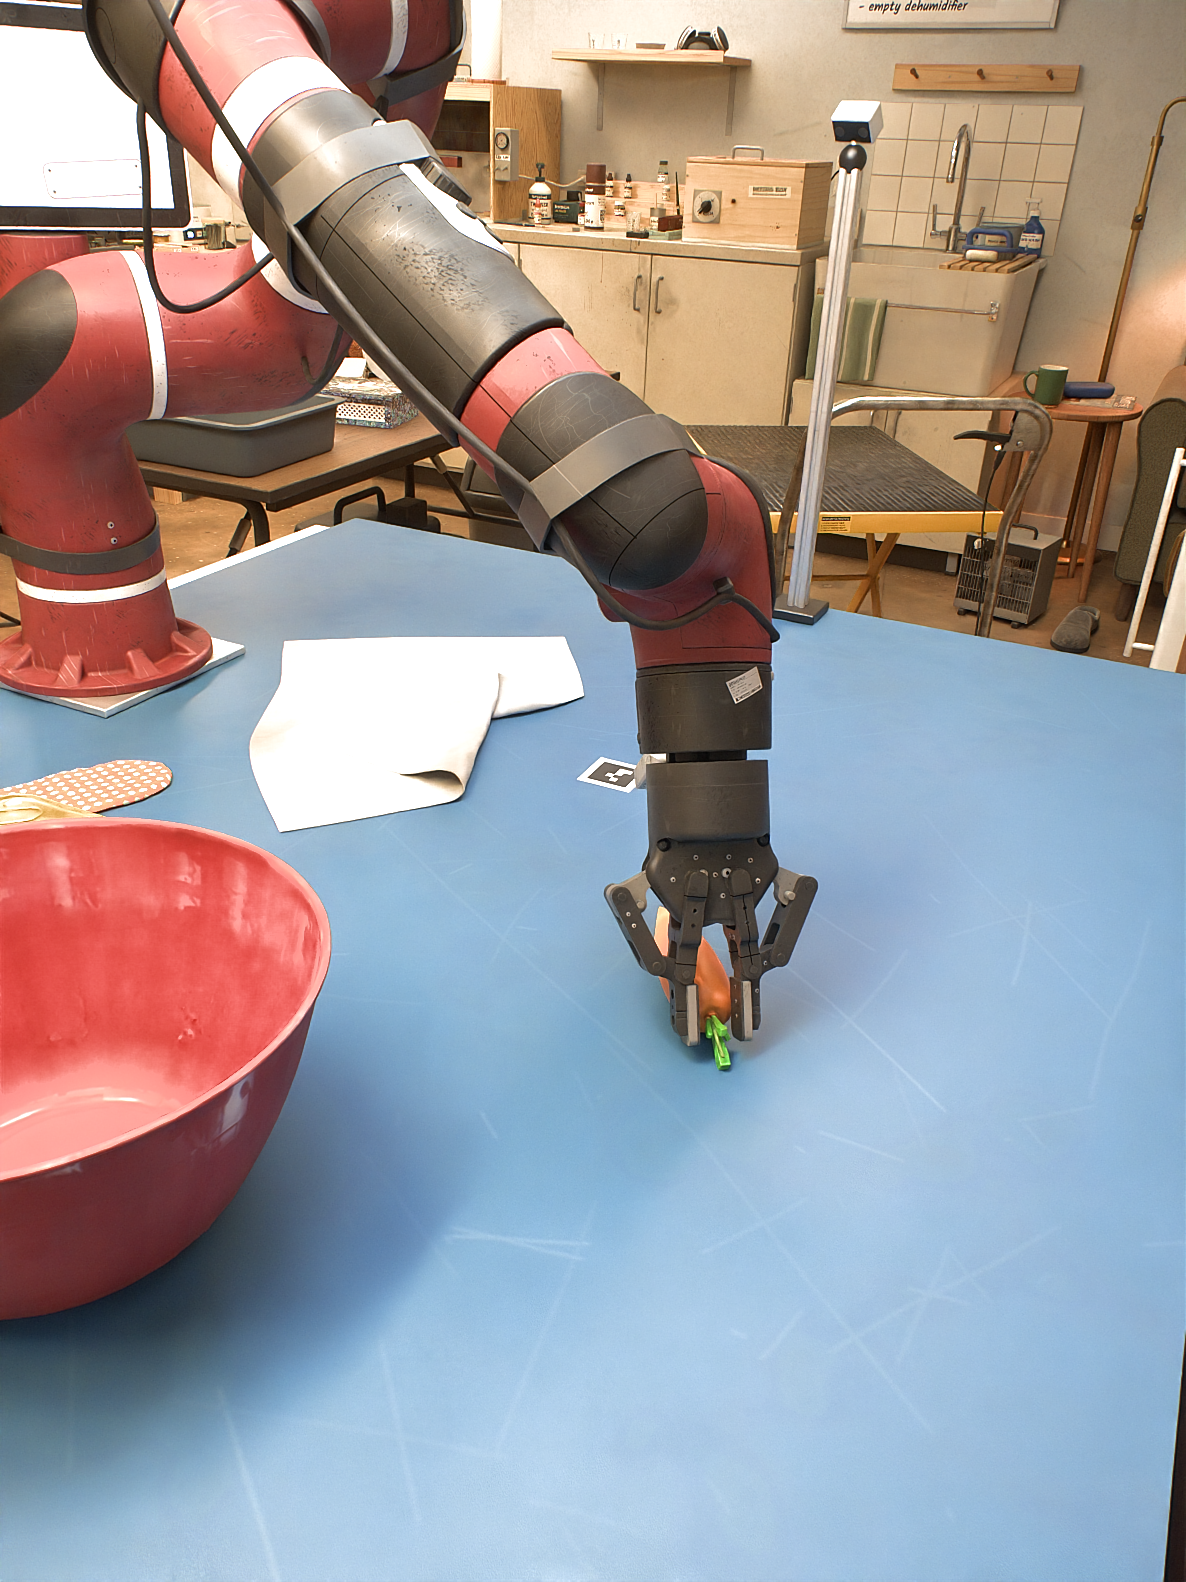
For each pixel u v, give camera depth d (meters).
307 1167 0.697
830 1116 0.747
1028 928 0.931
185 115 0.700
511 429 0.634
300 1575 0.507
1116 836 1.059
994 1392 0.590
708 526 0.660
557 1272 0.640
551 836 1.025
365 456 2.056
